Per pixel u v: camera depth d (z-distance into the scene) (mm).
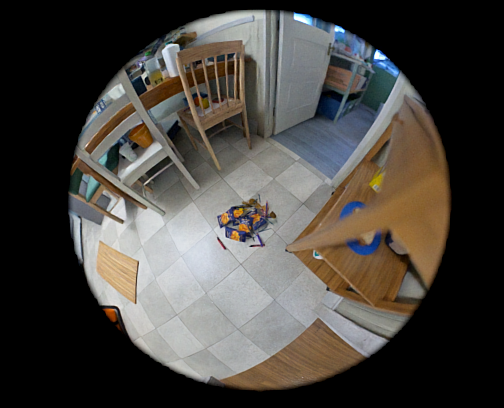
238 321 551
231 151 1135
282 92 830
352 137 1270
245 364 392
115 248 705
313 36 439
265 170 1021
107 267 593
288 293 626
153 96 425
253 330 524
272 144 1167
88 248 641
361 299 317
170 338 438
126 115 374
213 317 556
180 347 413
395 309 154
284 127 1223
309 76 822
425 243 67
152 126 429
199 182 985
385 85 1237
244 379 310
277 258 723
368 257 320
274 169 1024
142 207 835
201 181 989
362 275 296
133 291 552
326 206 728
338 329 309
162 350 358
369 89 1617
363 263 313
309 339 472
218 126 1355
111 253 662
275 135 1235
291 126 1291
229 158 1094
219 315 565
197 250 746
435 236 52
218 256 731
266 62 568
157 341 395
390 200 95
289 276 671
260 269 696
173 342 425
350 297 379
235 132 1277
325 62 741
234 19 308
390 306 180
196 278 665
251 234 755
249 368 374
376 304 237
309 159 1075
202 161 1092
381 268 296
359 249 322
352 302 396
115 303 459
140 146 590
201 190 949
